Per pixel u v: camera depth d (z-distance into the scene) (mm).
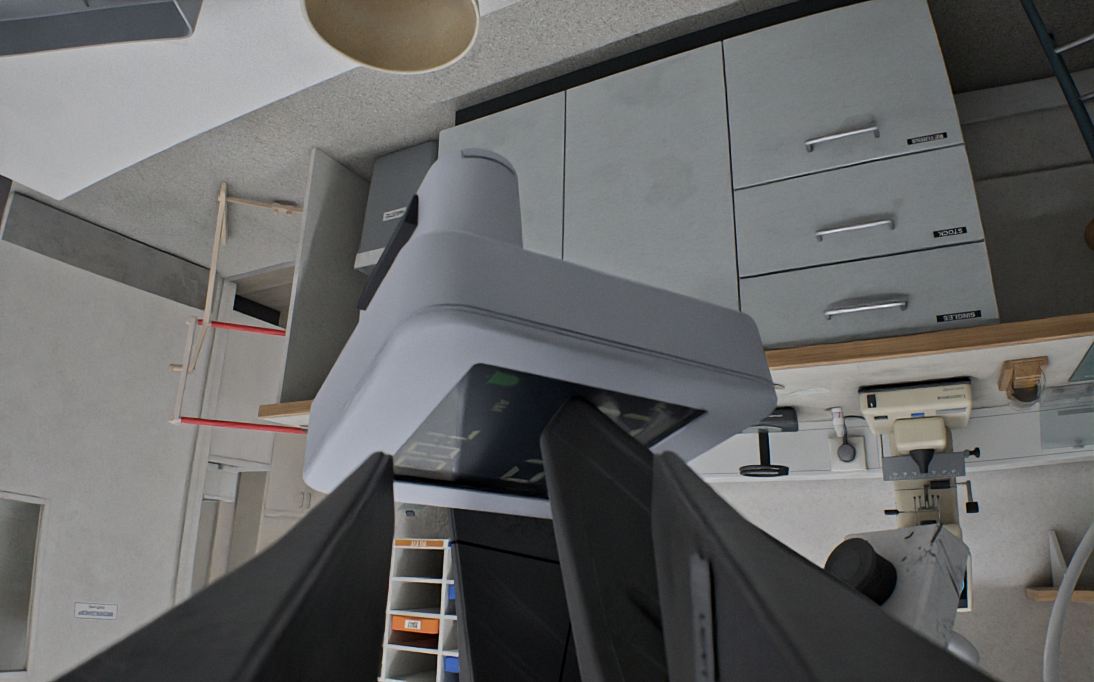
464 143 1940
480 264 116
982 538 1589
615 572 126
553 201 1729
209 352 3342
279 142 2290
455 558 179
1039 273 1631
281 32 508
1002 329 1138
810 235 1385
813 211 1395
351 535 79
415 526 2422
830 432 1749
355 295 2386
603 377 126
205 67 547
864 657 54
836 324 1314
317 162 2309
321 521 78
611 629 122
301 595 65
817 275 1357
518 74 1927
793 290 1372
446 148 1971
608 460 133
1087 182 1614
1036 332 1107
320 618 69
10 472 2468
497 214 135
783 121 1481
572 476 130
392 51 441
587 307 123
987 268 1202
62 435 2669
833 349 1275
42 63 531
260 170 2464
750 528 76
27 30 463
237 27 503
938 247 1265
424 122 2156
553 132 1790
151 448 2984
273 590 65
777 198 1441
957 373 1312
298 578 67
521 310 115
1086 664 1405
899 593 182
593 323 122
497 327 111
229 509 6379
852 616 59
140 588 2841
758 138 1499
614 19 1717
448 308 109
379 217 2250
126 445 2892
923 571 180
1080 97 1504
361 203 2471
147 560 2890
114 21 460
